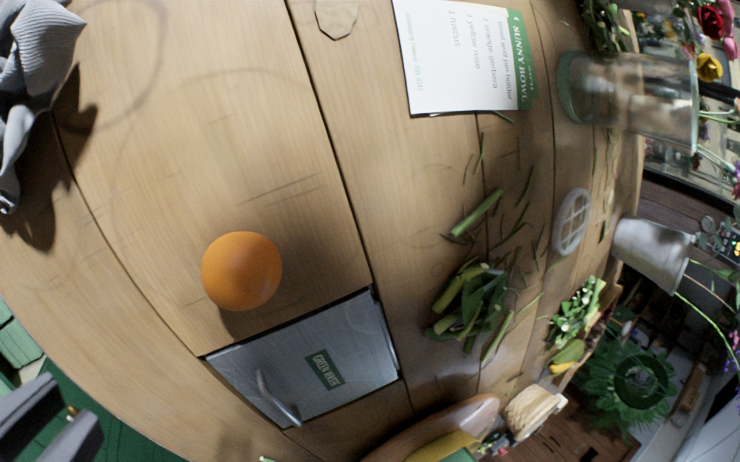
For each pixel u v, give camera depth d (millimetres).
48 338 136
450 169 220
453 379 378
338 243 209
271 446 296
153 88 119
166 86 122
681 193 982
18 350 581
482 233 265
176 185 149
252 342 218
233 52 129
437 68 175
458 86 187
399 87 175
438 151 208
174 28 106
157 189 145
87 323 152
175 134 137
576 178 304
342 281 225
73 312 143
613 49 218
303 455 333
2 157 67
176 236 162
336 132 175
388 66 166
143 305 168
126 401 190
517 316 375
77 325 148
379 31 152
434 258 253
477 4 160
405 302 262
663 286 344
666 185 1092
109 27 85
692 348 1860
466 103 196
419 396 361
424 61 170
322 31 141
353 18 141
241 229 178
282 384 252
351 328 252
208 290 141
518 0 168
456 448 363
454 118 201
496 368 432
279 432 287
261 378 222
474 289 262
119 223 142
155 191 145
